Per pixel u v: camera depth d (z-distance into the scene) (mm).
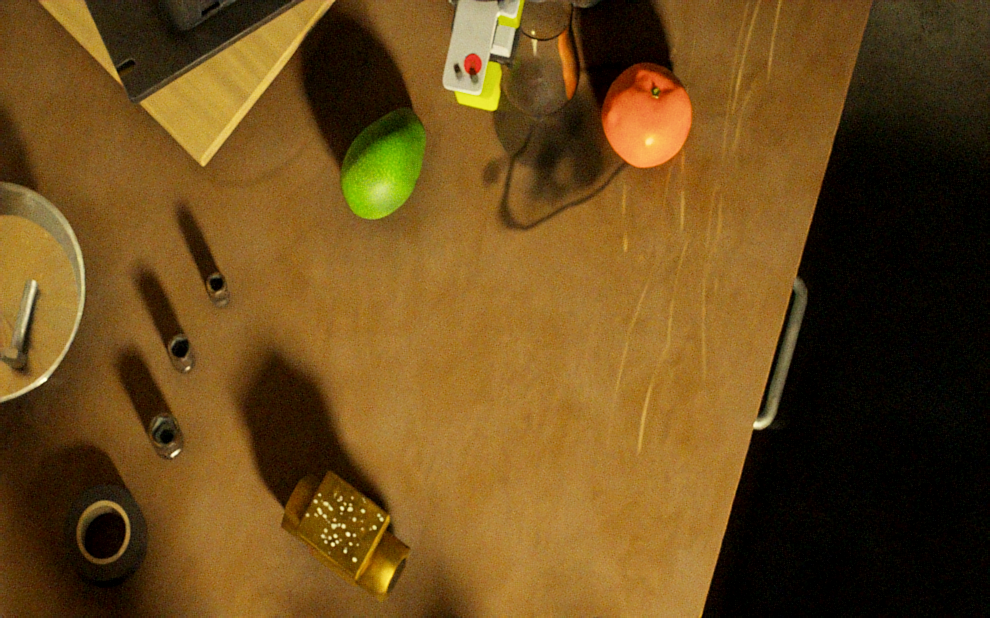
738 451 1683
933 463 2590
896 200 2681
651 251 1728
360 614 1651
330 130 1758
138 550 1646
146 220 1738
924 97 2717
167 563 1663
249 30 1761
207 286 1693
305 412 1694
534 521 1669
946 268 2656
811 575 2555
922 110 2712
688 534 1666
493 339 1709
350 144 1754
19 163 1752
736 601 2547
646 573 1658
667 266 1724
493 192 1742
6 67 1775
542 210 1738
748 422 1689
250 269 1726
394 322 1713
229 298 1717
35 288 1701
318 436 1689
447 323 1713
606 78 1768
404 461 1683
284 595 1655
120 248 1732
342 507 1616
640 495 1674
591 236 1732
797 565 2558
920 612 2542
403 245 1731
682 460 1681
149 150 1754
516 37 1559
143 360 1707
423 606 1652
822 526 2571
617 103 1711
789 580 2554
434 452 1685
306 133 1757
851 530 2569
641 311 1714
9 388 1689
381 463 1683
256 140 1756
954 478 2585
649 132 1703
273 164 1750
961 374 2620
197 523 1671
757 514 2575
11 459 1686
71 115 1763
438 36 1779
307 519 1614
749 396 1695
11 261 1717
